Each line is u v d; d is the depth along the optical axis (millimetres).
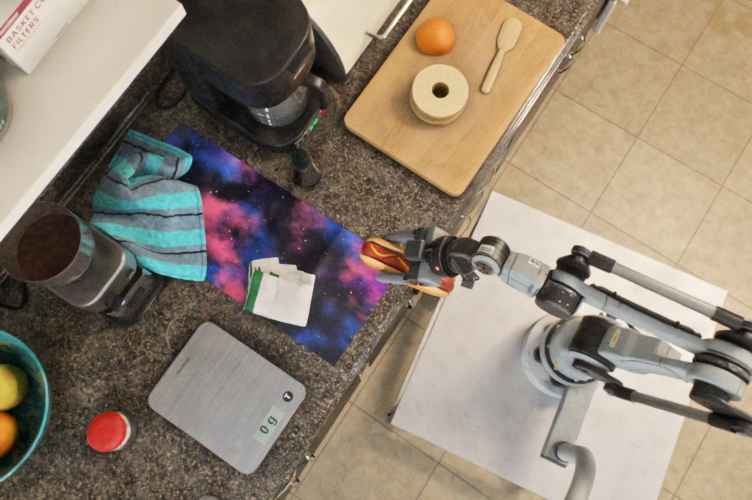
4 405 1092
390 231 1231
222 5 1028
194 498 1126
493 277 1224
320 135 1275
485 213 1252
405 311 1956
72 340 1187
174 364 1159
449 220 1236
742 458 2016
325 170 1259
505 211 1253
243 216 1234
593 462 901
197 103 1258
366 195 1247
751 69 2306
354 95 1294
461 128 1257
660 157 2234
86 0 788
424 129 1257
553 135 2254
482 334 1200
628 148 2242
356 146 1270
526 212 1253
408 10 1335
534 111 2022
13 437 1093
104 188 1199
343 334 1187
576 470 888
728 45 2327
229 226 1228
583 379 1064
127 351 1182
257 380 1152
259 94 1038
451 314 1209
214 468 1137
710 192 2206
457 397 1175
